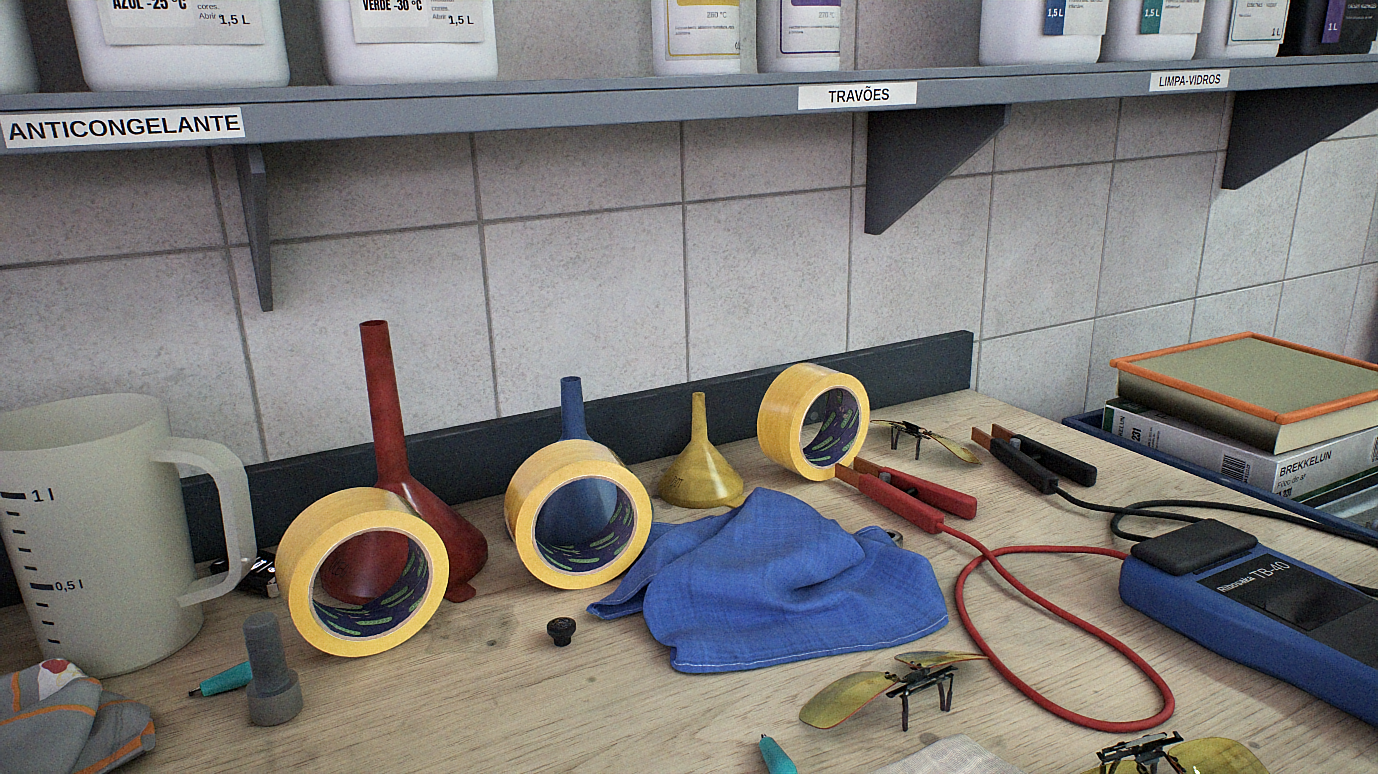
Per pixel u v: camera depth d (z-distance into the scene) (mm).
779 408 855
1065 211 1147
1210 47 976
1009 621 656
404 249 792
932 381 1094
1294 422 916
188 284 724
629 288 900
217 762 541
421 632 662
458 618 677
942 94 743
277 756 544
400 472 722
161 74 541
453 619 676
